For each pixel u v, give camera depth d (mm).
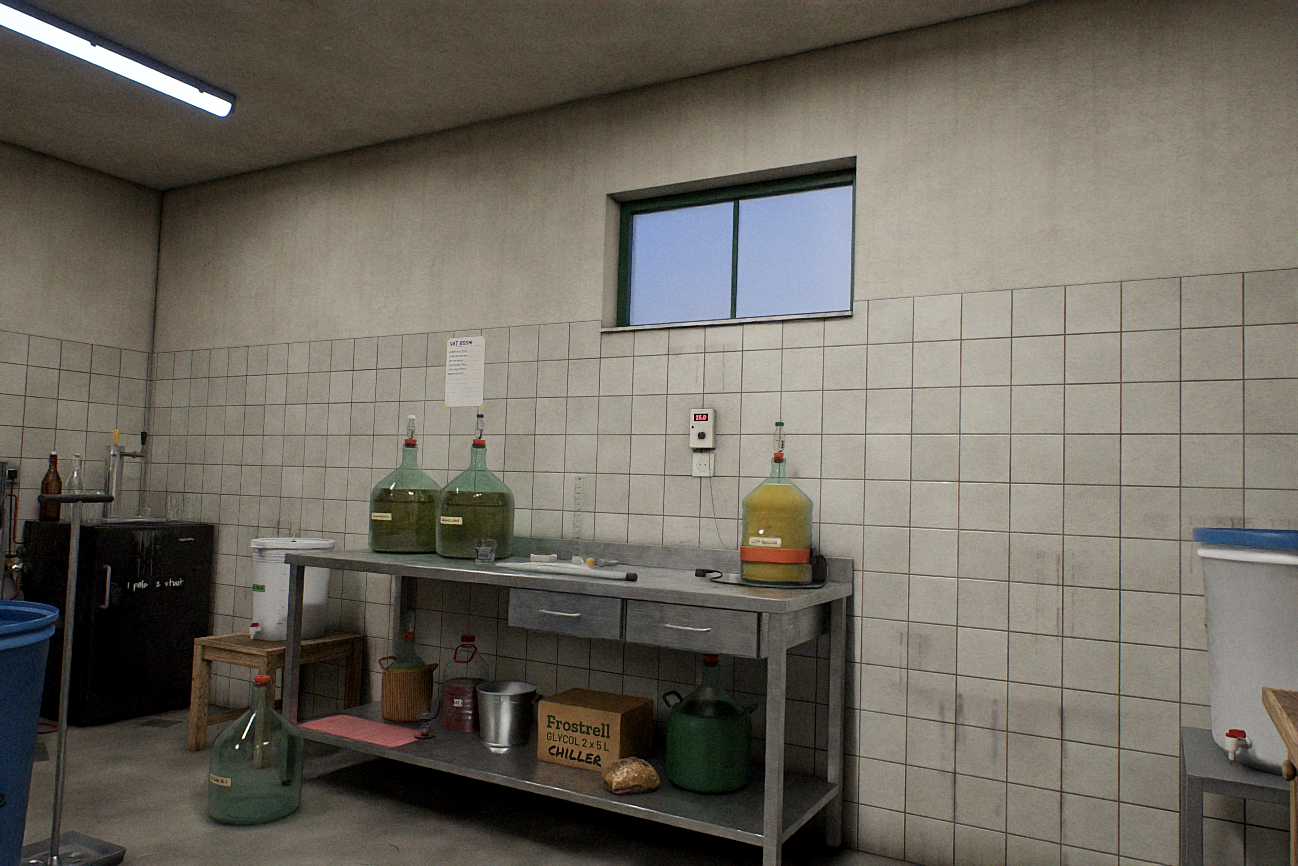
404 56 3319
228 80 3568
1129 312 2644
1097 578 2641
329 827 2983
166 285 4935
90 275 4669
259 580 3824
